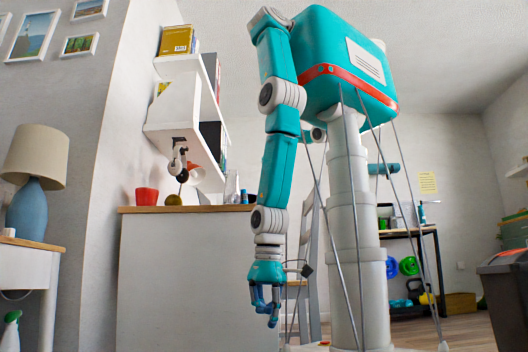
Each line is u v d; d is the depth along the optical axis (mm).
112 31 1285
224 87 3097
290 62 785
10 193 1023
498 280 1201
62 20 1336
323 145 3548
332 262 809
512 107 3010
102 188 1127
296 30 888
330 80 827
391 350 717
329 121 959
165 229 1177
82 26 1311
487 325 1942
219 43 2486
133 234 1175
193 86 1595
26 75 1239
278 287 631
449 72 2838
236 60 2704
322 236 3227
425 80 2983
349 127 927
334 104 929
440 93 3203
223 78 2952
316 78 829
